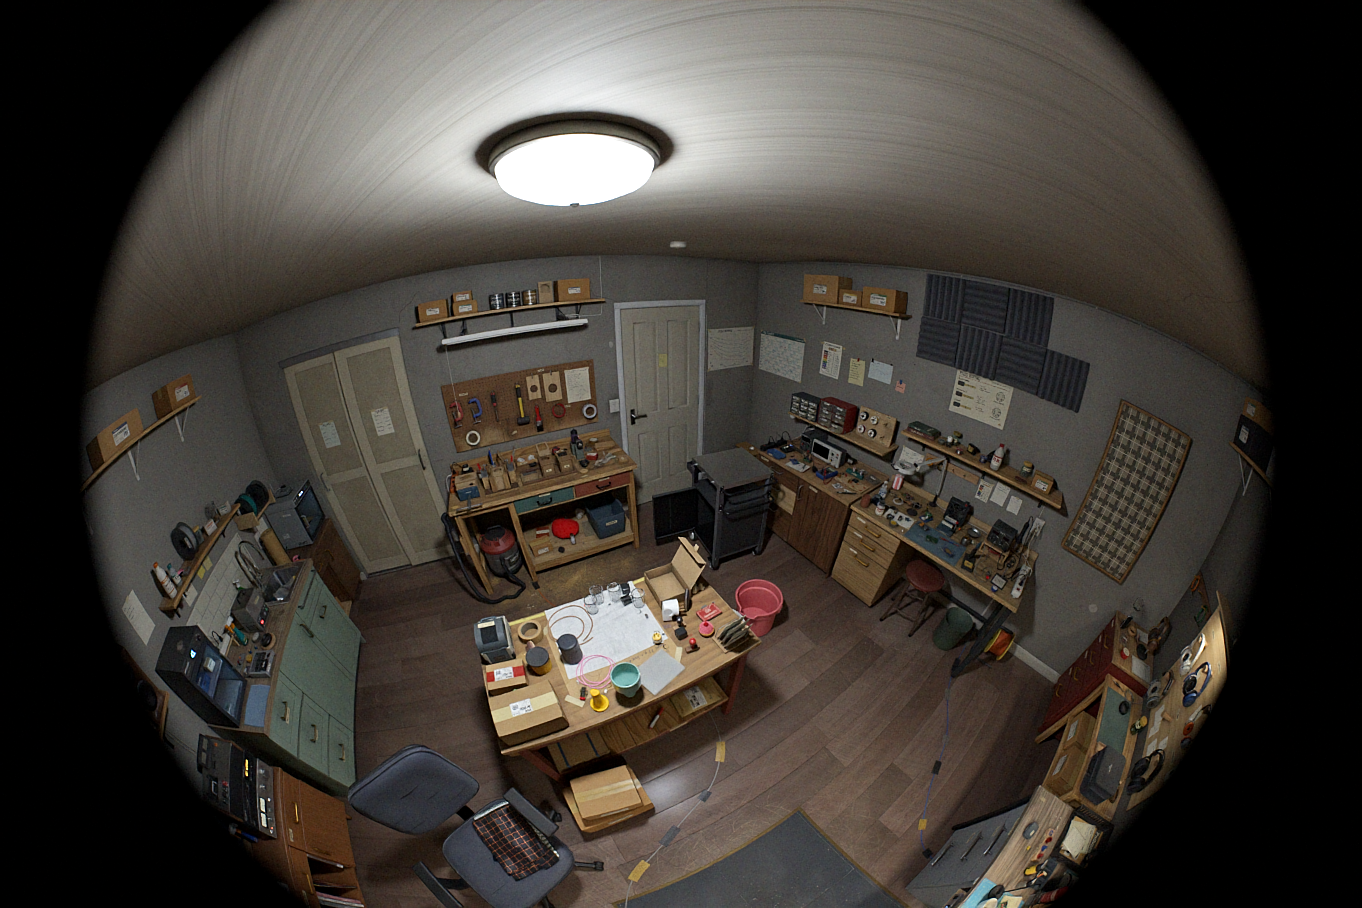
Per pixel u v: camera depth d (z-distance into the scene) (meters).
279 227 0.324
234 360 1.126
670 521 2.854
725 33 0.185
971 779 0.862
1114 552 0.889
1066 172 0.192
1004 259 0.897
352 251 0.764
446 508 2.590
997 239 0.689
